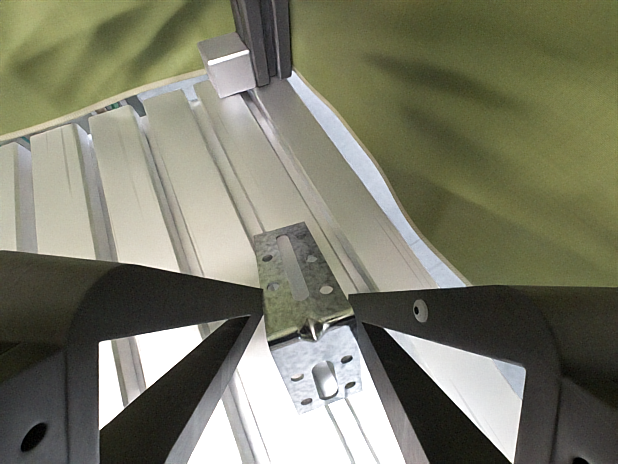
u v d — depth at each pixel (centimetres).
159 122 16.9
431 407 5.3
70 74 15.0
